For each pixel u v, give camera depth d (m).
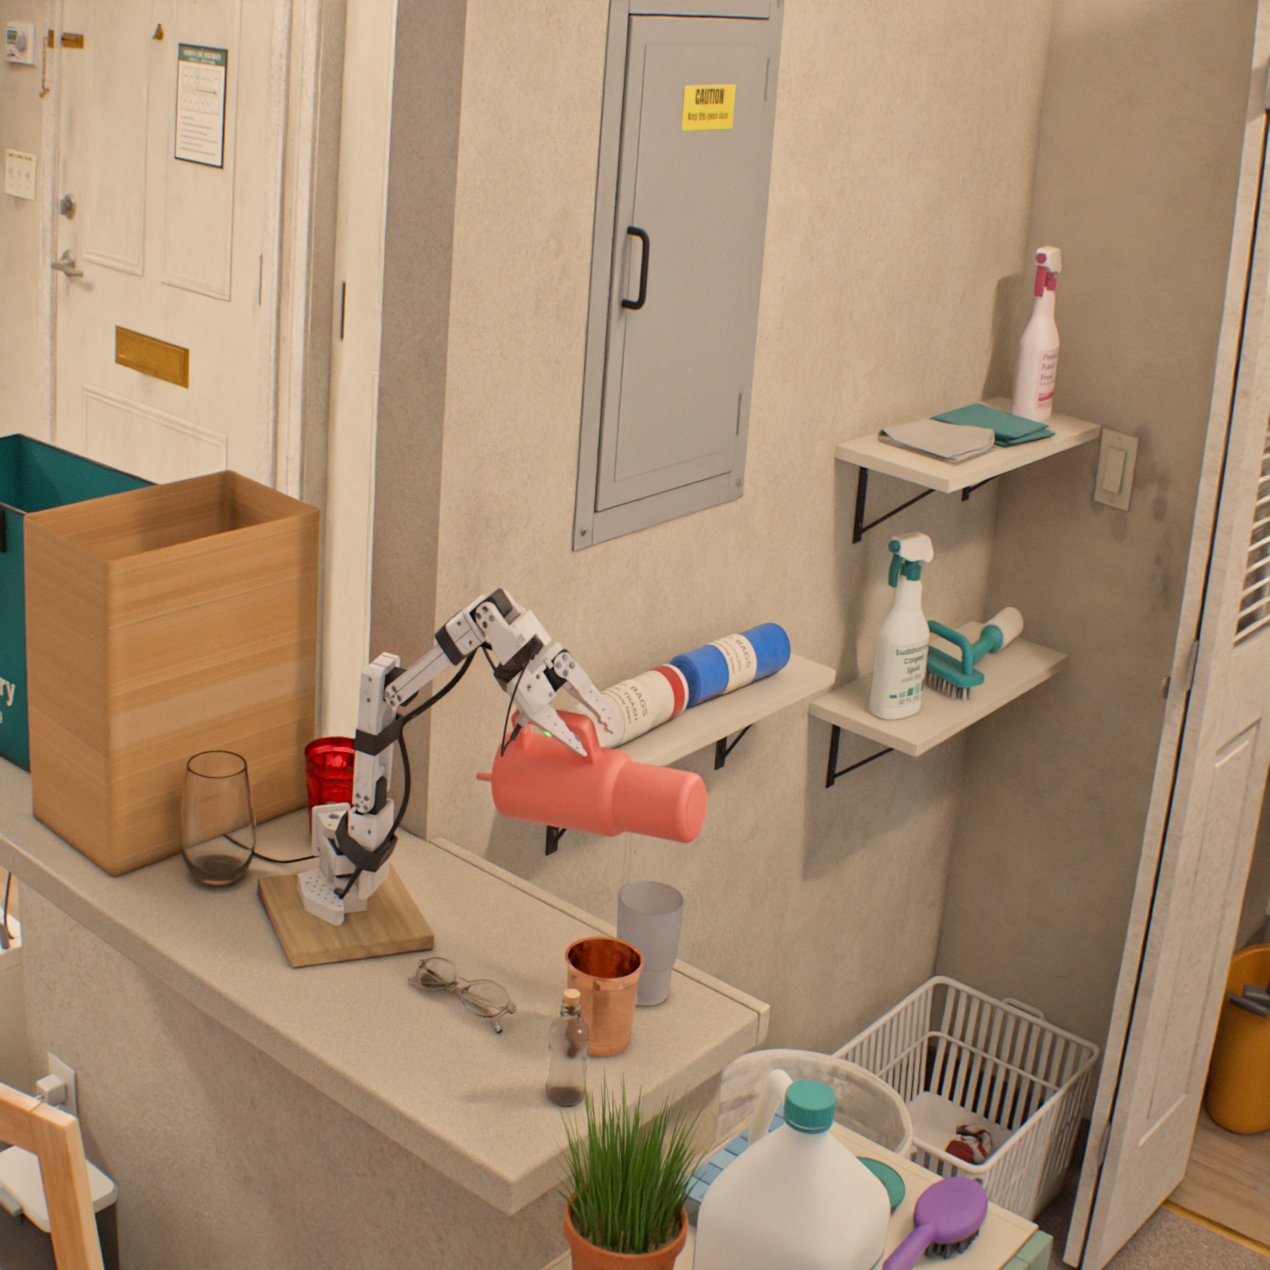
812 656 2.897
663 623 2.550
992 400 3.172
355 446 4.387
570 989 1.772
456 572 2.183
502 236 2.106
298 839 2.220
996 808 3.427
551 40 2.088
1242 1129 3.549
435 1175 2.197
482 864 2.211
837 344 2.740
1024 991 3.459
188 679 2.104
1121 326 3.089
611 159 2.220
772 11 2.407
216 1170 2.504
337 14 4.182
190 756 2.133
